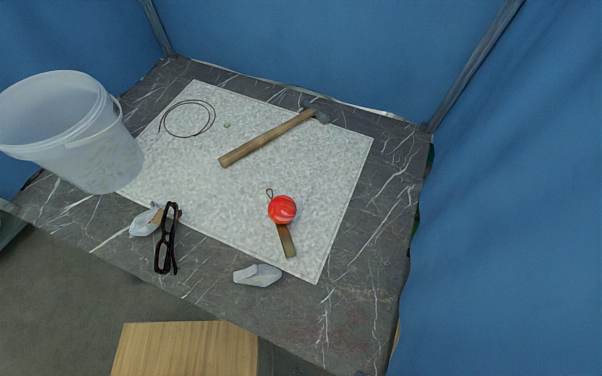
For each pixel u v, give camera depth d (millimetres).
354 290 498
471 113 502
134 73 769
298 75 747
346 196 593
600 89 206
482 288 267
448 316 321
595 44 239
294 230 553
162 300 1207
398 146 669
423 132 693
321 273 513
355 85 688
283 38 666
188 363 572
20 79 541
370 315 477
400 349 428
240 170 627
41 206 583
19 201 589
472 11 466
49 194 598
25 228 1378
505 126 344
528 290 213
